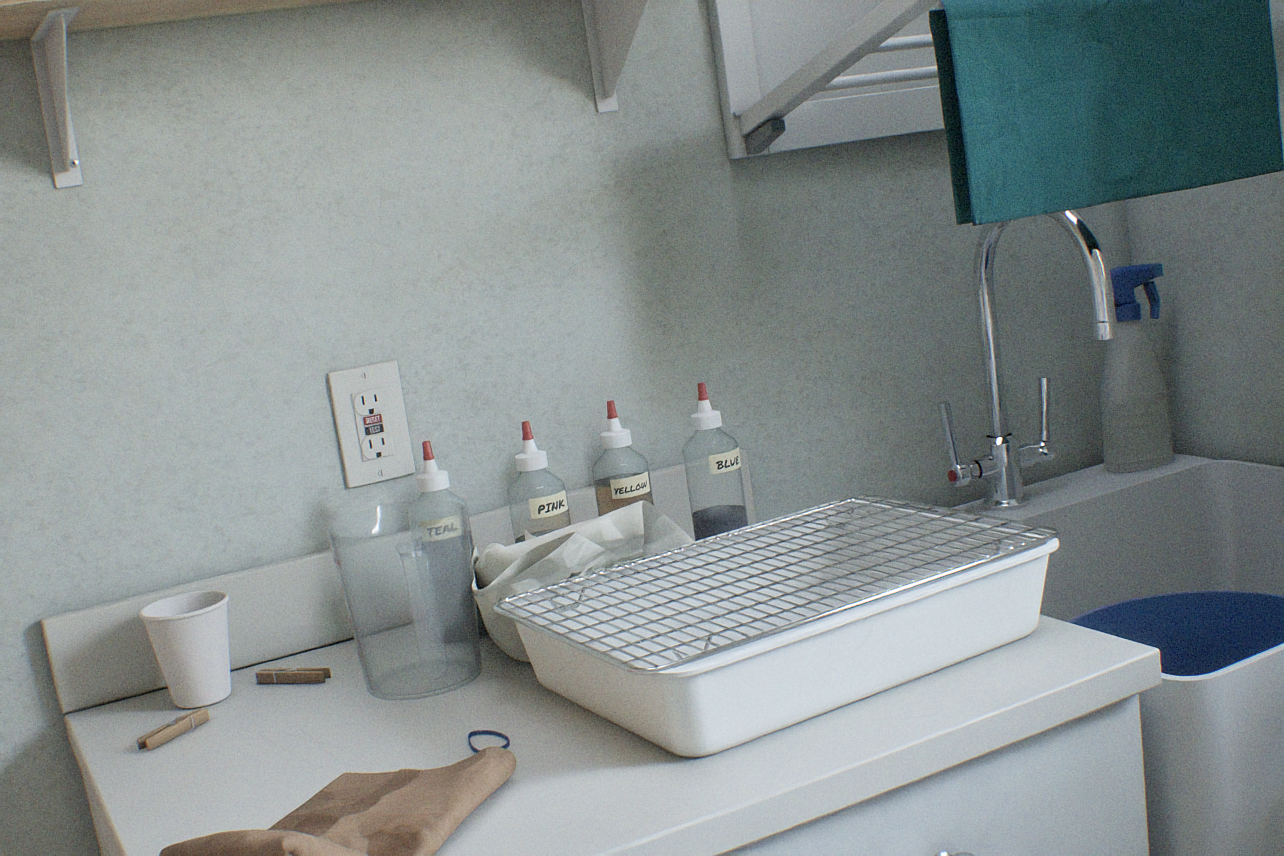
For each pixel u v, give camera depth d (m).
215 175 1.404
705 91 1.625
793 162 1.681
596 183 1.578
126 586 1.398
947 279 1.788
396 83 1.474
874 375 1.752
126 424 1.387
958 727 1.063
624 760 1.088
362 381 1.479
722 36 1.606
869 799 1.059
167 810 1.107
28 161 1.329
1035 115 1.417
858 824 1.056
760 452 1.693
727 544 1.376
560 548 1.264
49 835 1.383
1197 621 1.515
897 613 1.129
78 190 1.350
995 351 1.729
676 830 0.967
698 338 1.646
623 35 1.509
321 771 1.146
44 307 1.346
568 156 1.561
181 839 1.050
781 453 1.705
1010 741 1.085
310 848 0.863
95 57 1.347
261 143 1.421
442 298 1.514
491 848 0.973
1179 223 1.830
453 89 1.500
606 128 1.577
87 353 1.366
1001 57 1.392
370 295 1.481
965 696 1.112
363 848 0.978
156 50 1.370
